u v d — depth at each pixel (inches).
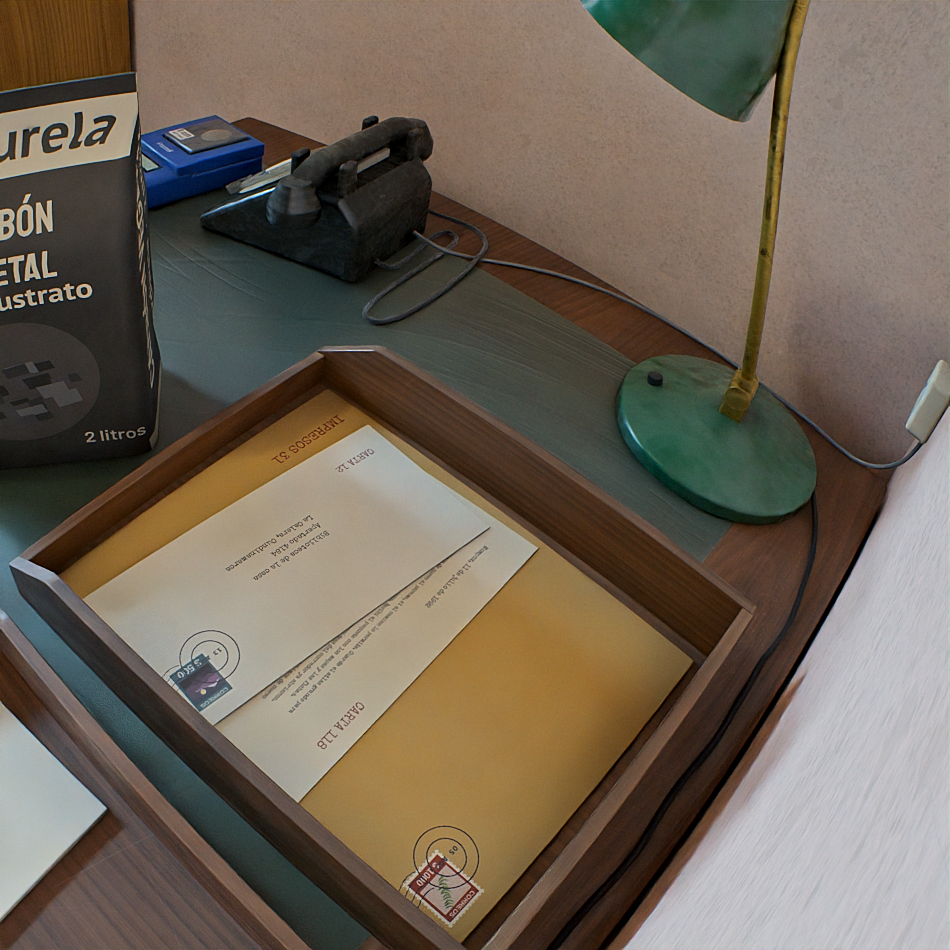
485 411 20.09
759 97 15.00
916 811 5.34
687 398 23.52
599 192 29.55
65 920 15.16
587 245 31.85
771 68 14.06
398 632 19.02
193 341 23.97
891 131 19.33
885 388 25.99
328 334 24.60
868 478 24.54
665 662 19.39
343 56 32.11
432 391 20.51
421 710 18.14
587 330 26.20
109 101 14.15
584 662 19.16
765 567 21.78
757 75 14.06
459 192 34.29
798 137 21.73
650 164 26.96
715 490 22.15
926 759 5.86
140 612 18.56
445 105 31.07
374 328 24.96
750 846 10.84
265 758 17.20
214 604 18.85
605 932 16.42
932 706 6.59
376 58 31.15
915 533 13.93
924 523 13.42
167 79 40.21
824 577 21.91
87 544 19.50
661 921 13.10
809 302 26.23
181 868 16.00
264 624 18.72
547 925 16.37
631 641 19.59
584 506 19.53
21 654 15.57
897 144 19.46
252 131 32.41
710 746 18.59
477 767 17.60
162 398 22.61
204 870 14.29
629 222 29.63
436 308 25.82
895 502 21.16
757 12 12.83
